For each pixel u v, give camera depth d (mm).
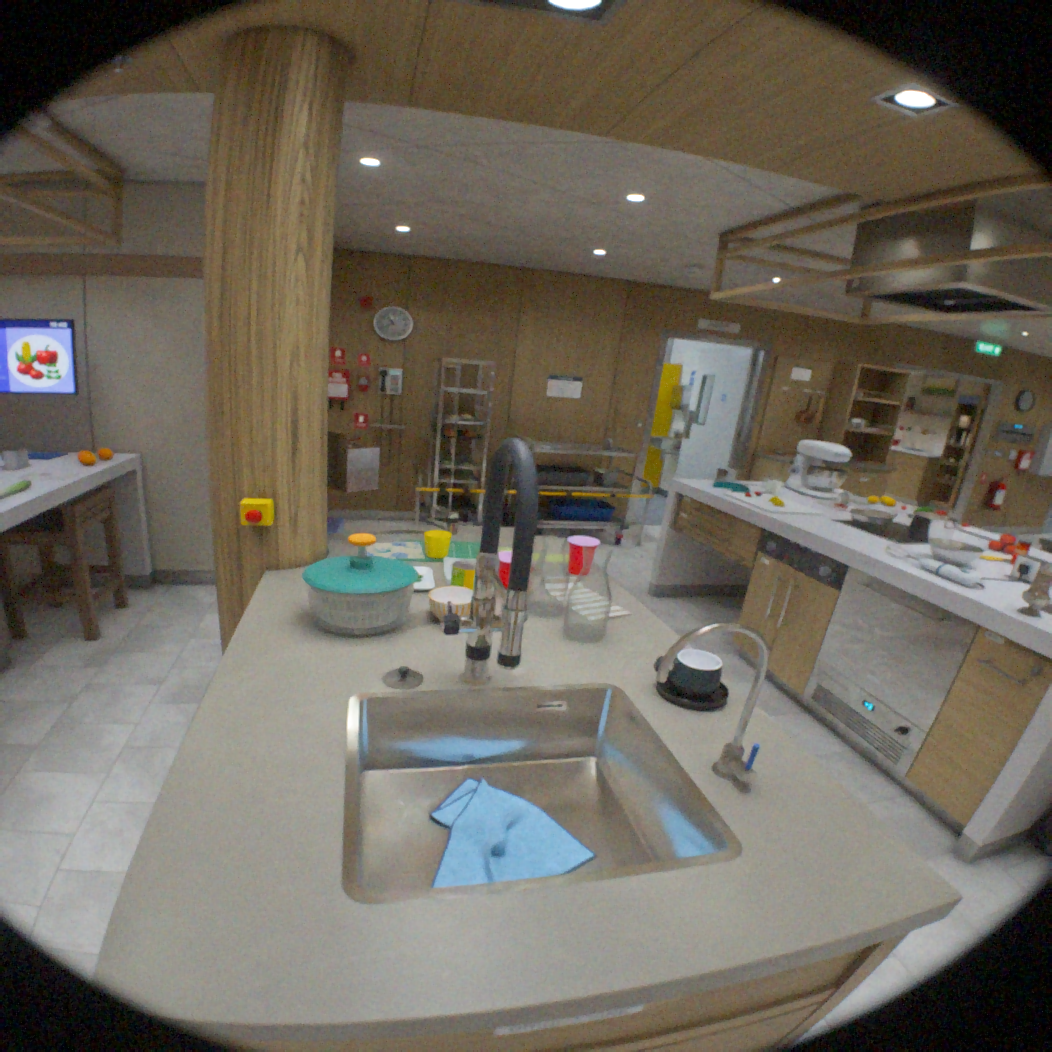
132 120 1826
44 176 2334
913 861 669
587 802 1013
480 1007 472
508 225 3339
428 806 974
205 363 1414
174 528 3263
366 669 1085
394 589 1181
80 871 1359
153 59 1199
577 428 5230
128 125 1872
